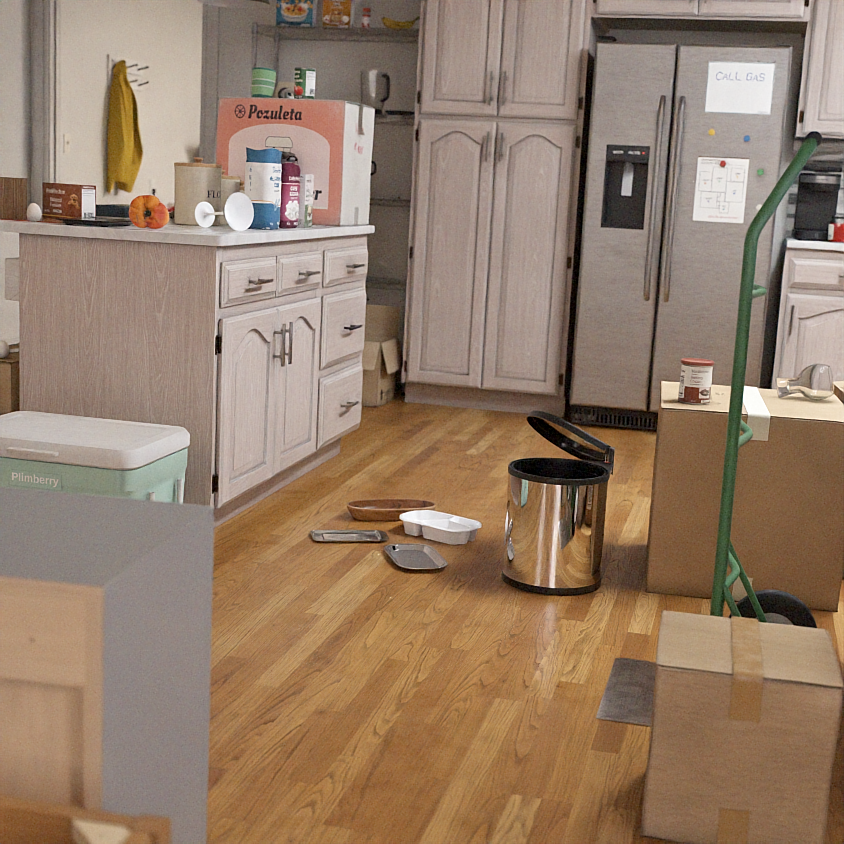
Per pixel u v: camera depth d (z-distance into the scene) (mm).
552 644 3180
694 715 2188
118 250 3761
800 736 2153
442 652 3087
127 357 3808
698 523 3569
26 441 3354
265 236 3971
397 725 2661
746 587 2979
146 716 1655
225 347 3765
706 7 5808
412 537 4068
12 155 7256
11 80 7178
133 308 3779
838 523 3502
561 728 2688
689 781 2206
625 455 5504
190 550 1776
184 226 4102
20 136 7316
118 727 1562
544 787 2419
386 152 6918
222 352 3760
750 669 2179
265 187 4124
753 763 2177
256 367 4014
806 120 6051
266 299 4100
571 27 5967
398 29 6513
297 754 2504
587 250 5918
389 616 3322
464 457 5296
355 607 3378
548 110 6052
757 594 3013
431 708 2755
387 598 3463
